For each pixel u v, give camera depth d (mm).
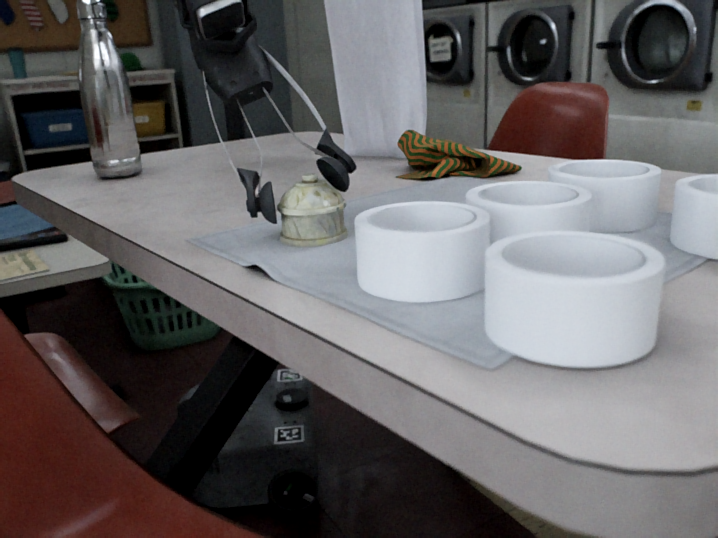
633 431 302
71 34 4072
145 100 4353
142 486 684
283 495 1354
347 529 1310
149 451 1604
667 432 299
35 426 626
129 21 4221
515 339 374
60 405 641
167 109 4263
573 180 594
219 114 4330
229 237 647
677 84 2596
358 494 1410
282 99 4528
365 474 1474
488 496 1381
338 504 1383
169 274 598
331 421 1689
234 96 637
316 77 5000
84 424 656
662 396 329
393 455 1536
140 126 4076
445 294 458
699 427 302
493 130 3576
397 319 435
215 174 986
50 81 3709
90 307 2551
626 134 2868
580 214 509
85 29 936
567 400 330
